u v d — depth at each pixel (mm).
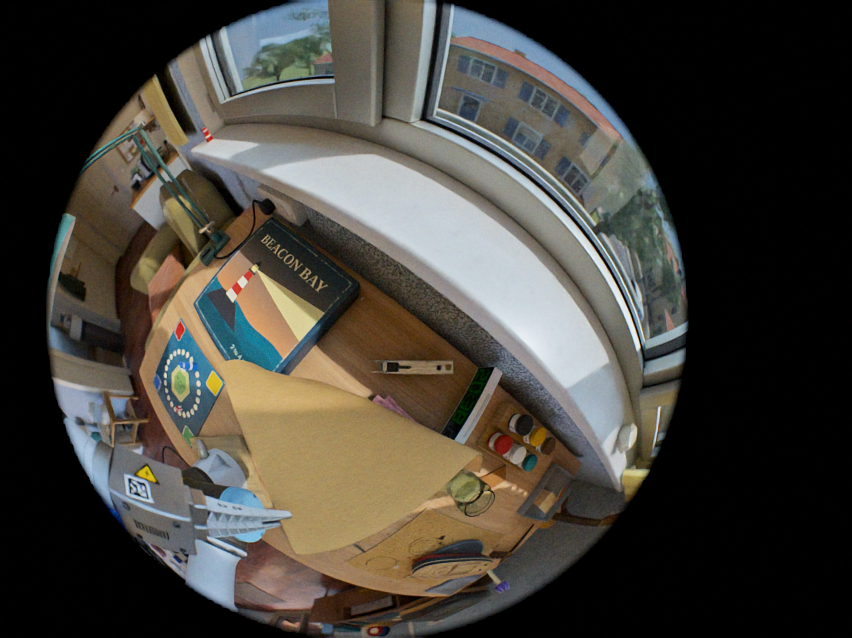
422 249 167
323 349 374
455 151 160
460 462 179
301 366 366
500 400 342
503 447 271
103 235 837
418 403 347
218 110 221
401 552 240
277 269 352
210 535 53
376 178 192
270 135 242
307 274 348
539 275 162
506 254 168
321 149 214
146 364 355
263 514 101
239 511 86
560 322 149
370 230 178
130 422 669
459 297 167
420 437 222
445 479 164
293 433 215
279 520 111
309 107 174
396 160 203
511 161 139
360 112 157
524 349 147
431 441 215
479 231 174
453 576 142
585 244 120
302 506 143
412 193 186
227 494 143
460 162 168
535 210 146
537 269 164
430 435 225
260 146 230
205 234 650
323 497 159
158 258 750
